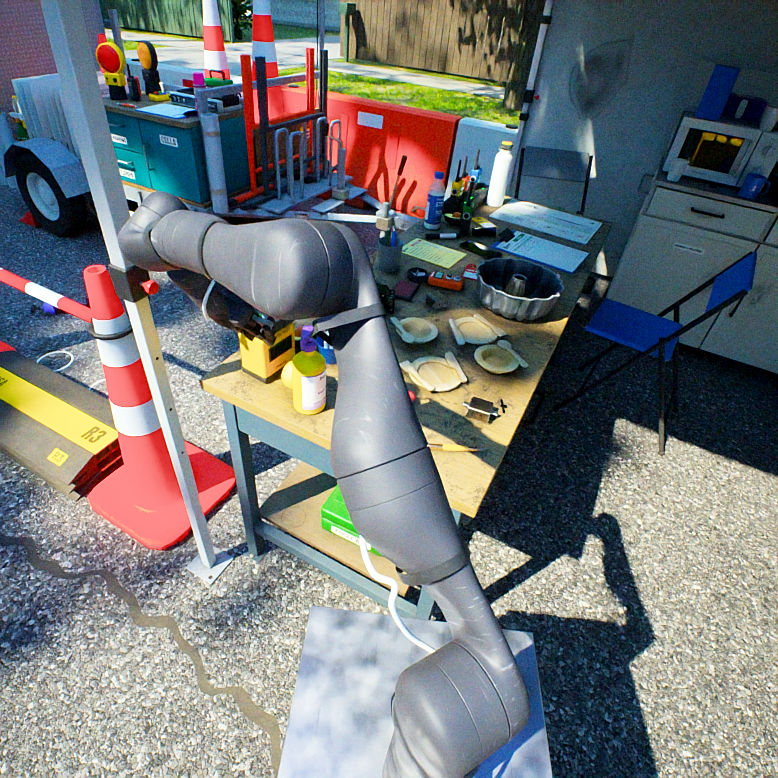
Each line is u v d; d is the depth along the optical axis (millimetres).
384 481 413
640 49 2621
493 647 421
